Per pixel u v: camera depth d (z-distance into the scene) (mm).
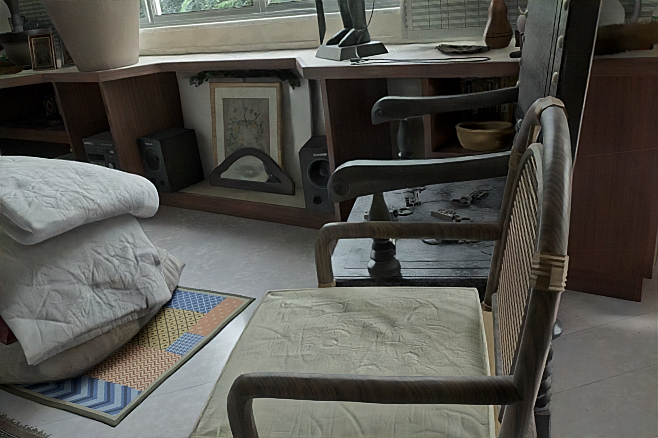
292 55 2533
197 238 2742
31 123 3513
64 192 1780
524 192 844
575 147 1031
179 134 3081
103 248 1854
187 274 2400
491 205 1497
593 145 1740
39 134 3365
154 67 2891
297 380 688
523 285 747
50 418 1649
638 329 1722
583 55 970
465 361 871
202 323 2022
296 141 2897
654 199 1706
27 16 3584
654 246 1756
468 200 1513
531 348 610
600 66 1621
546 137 659
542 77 1155
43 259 1708
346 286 1234
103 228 1889
